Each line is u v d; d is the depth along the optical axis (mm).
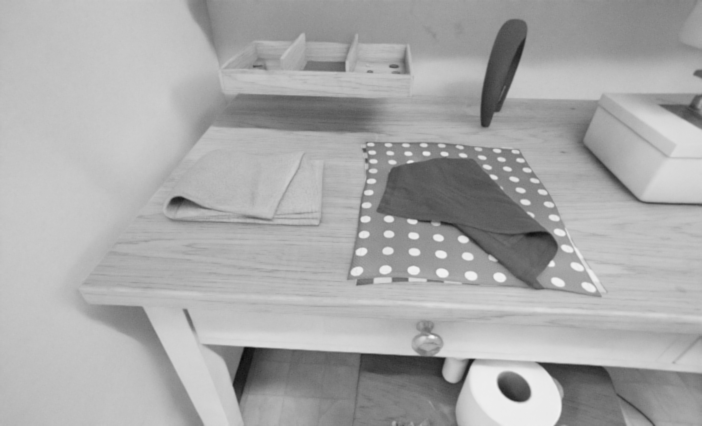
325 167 543
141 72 518
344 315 362
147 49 530
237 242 414
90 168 429
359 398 572
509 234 418
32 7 353
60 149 387
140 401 548
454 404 565
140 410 549
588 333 412
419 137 622
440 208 446
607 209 465
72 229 406
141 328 542
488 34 719
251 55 661
